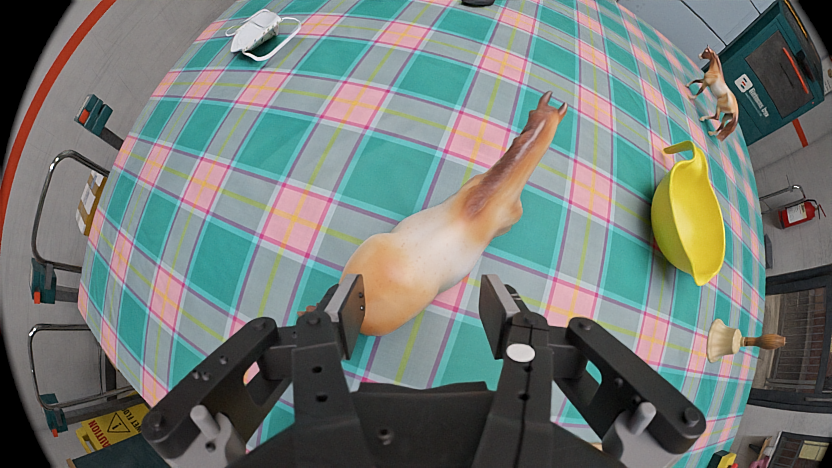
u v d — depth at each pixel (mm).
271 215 256
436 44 319
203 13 697
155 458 428
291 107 281
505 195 143
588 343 70
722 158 376
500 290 107
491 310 106
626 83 356
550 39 352
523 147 130
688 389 267
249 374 225
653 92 367
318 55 300
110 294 204
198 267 237
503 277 269
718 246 246
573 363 78
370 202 269
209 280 236
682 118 369
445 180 281
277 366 74
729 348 240
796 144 569
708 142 374
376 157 278
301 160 270
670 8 498
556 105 318
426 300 139
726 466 191
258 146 268
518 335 76
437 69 309
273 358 73
